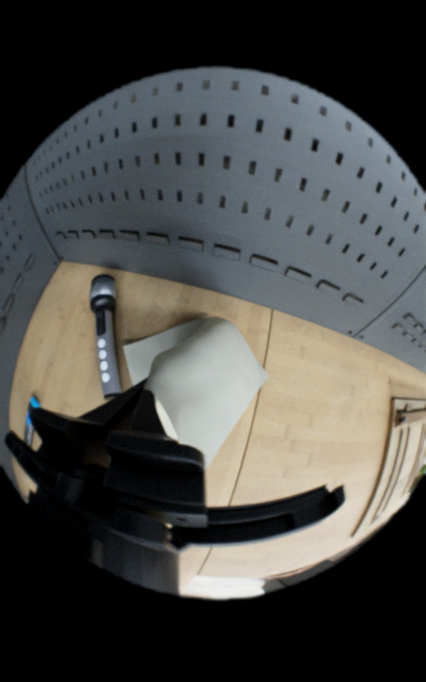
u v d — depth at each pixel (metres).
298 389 0.285
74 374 0.267
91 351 0.286
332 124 0.056
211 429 0.134
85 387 0.262
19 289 0.233
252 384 0.242
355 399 0.279
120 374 0.277
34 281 0.281
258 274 0.274
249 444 0.250
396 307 0.203
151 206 0.208
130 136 0.112
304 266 0.231
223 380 0.178
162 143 0.125
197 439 0.115
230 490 0.220
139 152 0.135
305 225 0.178
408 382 0.292
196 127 0.106
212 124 0.102
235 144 0.119
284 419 0.266
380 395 0.281
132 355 0.287
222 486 0.223
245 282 0.297
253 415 0.273
